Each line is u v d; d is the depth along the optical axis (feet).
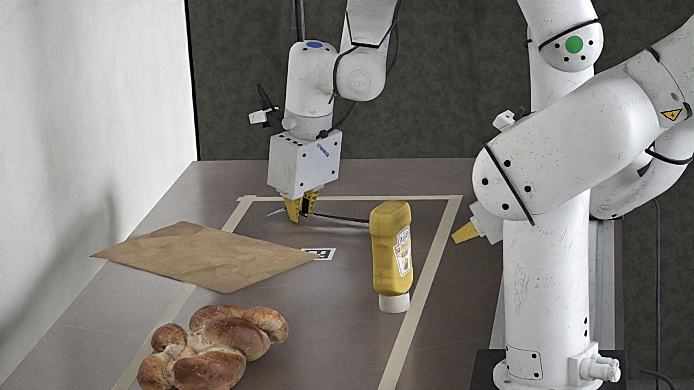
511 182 5.715
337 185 9.448
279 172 8.602
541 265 6.023
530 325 6.108
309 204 8.834
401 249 7.405
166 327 6.856
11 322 8.081
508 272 6.130
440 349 7.051
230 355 6.724
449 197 9.108
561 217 6.019
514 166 5.697
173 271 8.179
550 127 5.612
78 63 9.493
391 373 6.833
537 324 6.095
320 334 7.289
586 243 6.089
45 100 8.788
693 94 5.628
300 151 8.496
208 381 6.610
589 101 5.542
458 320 7.358
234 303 7.717
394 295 7.442
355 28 8.616
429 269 8.014
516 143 5.687
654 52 5.667
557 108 5.603
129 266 8.300
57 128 9.009
